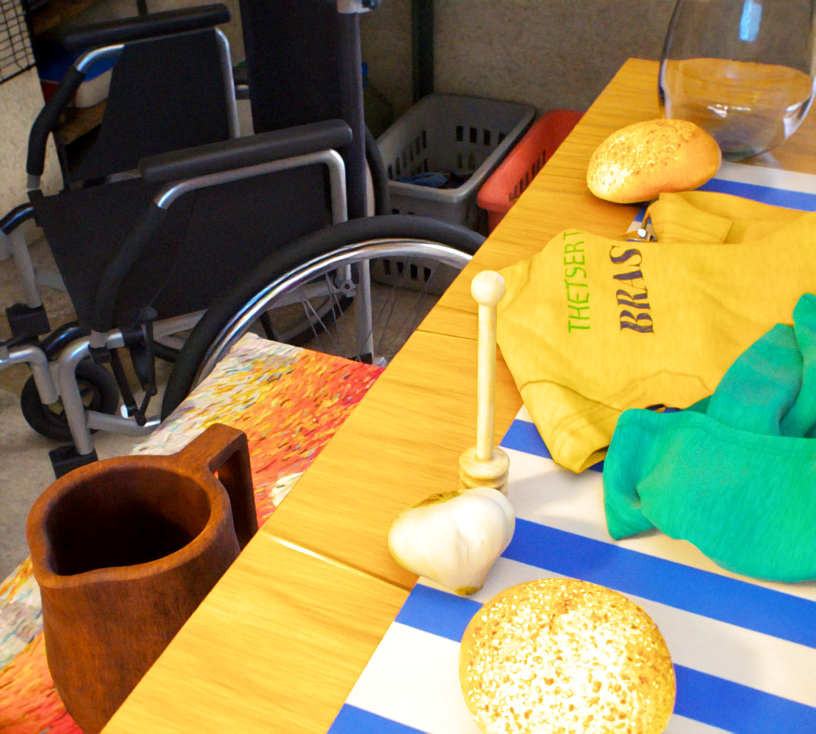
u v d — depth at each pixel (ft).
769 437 1.431
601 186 2.073
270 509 2.724
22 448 6.744
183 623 1.849
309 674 1.271
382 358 5.502
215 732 1.214
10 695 2.312
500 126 8.436
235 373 3.173
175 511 2.081
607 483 1.444
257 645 1.308
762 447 1.424
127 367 7.368
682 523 1.341
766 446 1.422
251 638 1.317
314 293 5.065
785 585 1.346
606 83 8.202
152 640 1.840
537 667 1.122
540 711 1.105
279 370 3.182
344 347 7.455
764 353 1.592
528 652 1.135
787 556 1.320
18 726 2.250
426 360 1.747
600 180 2.070
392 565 1.401
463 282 1.925
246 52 5.741
